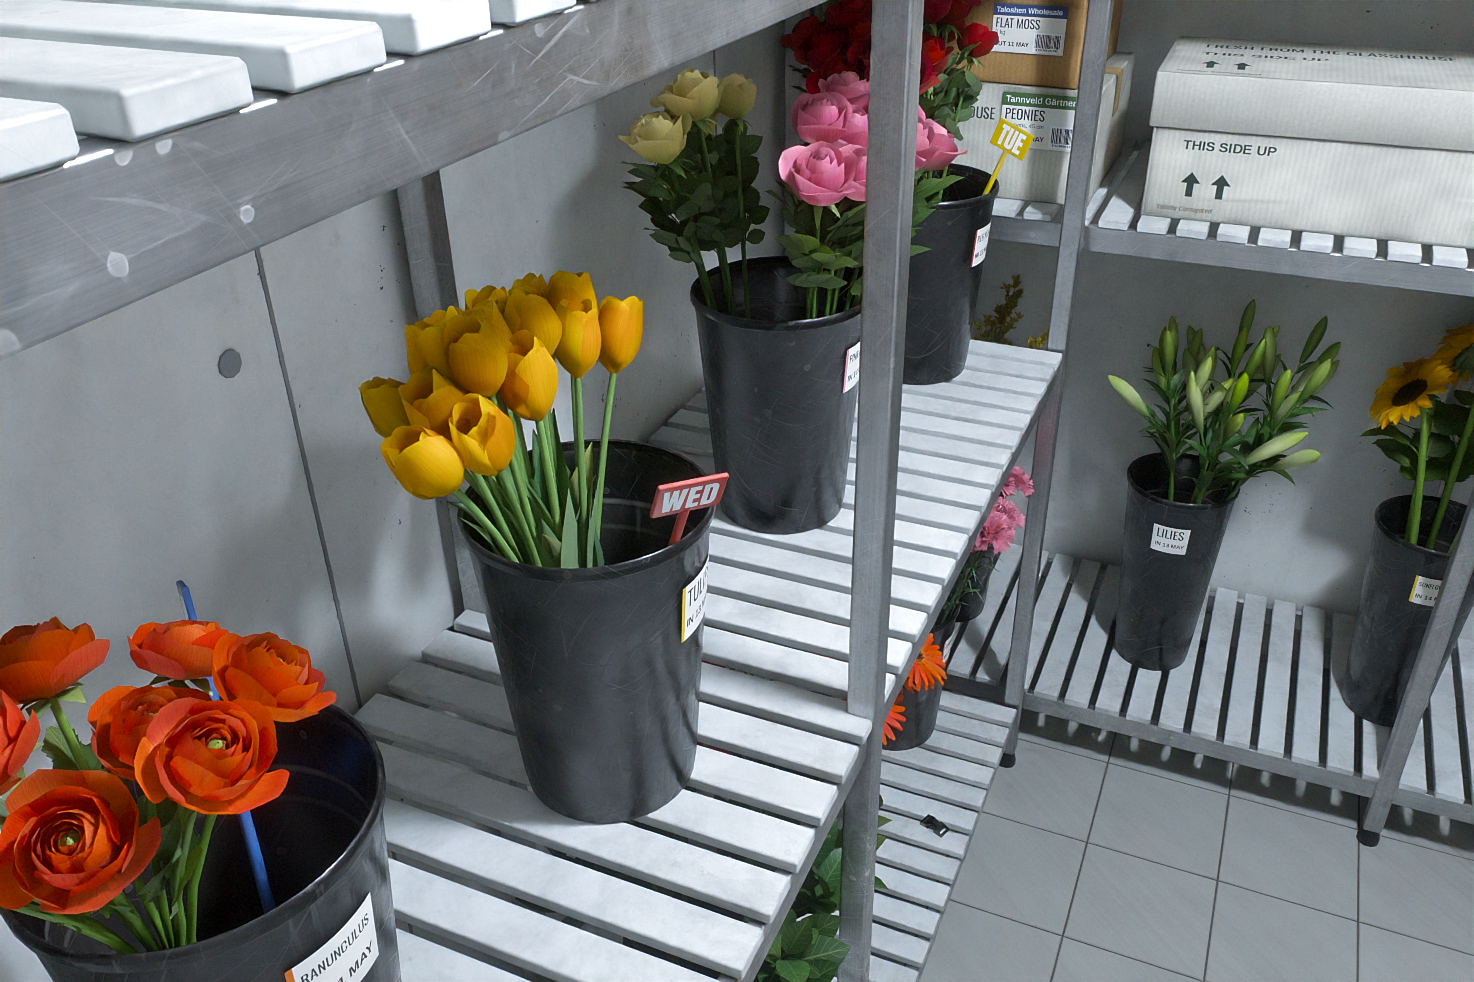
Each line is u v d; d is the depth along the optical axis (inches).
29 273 10.22
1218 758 79.63
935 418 61.57
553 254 50.16
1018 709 81.63
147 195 11.14
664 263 59.62
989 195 60.07
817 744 40.98
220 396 35.17
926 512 53.75
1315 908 73.61
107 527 32.44
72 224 10.50
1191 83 62.42
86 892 18.37
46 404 30.07
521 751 38.39
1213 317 84.36
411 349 31.77
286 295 36.80
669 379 62.70
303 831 29.51
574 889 35.79
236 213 12.13
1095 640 87.65
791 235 43.15
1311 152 61.95
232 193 12.04
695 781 39.69
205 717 19.10
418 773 40.09
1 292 10.02
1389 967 69.85
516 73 16.00
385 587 44.09
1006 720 80.41
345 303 39.25
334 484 40.46
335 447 40.15
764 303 53.37
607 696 34.83
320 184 13.12
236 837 29.36
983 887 75.34
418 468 29.94
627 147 54.07
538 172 47.99
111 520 32.52
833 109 42.40
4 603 30.06
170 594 34.89
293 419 38.09
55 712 20.82
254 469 36.97
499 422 31.12
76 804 18.81
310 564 40.13
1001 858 77.33
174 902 21.33
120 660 33.70
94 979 22.22
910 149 32.45
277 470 37.88
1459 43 71.12
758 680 43.94
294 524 39.06
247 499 36.95
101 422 31.64
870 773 43.26
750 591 48.75
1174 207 65.85
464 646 45.95
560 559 35.82
